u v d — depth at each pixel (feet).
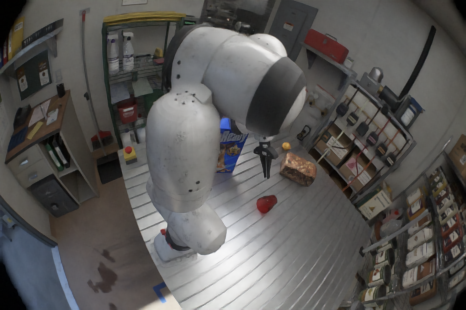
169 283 1.560
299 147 4.314
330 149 4.269
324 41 3.763
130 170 2.402
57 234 2.369
